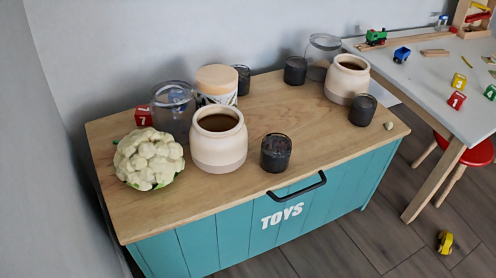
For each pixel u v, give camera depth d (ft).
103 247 2.615
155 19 2.743
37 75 2.175
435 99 3.091
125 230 2.147
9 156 1.090
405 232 3.880
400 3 4.000
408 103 3.385
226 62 3.471
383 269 3.517
